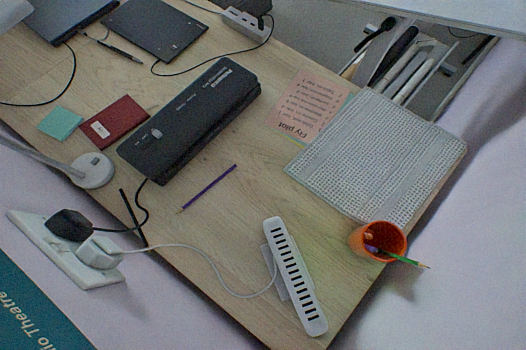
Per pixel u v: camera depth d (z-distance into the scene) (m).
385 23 0.642
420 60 1.331
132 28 0.719
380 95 0.655
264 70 0.685
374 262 0.534
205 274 0.530
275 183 0.589
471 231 0.411
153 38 0.708
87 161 0.586
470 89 1.175
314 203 0.574
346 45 1.628
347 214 0.561
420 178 0.583
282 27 1.678
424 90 1.521
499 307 0.275
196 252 0.544
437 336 0.317
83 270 0.311
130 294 0.356
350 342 0.475
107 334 0.257
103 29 0.733
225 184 0.589
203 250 0.545
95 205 0.611
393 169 0.587
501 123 0.616
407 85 1.285
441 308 0.345
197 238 0.553
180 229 0.559
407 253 0.539
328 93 0.657
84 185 0.569
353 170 0.593
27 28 0.737
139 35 0.711
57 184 0.558
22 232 0.312
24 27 0.738
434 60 1.329
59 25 0.706
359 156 0.604
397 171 0.587
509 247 0.323
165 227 0.560
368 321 0.475
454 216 0.488
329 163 0.599
